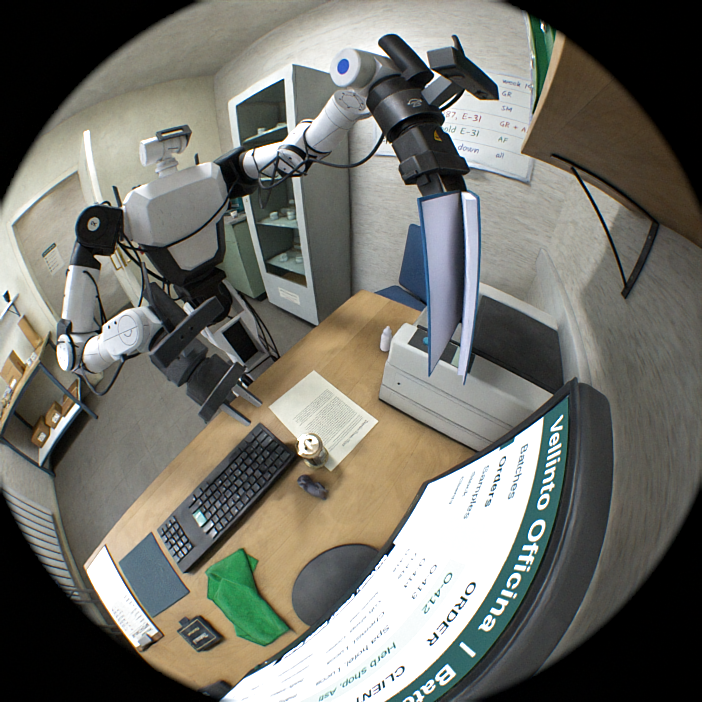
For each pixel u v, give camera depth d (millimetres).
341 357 655
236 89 893
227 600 188
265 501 377
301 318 1925
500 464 123
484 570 57
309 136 292
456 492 169
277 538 322
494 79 329
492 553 63
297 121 685
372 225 1359
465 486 159
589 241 349
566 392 83
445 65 70
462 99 510
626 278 185
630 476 80
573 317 393
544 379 308
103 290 1959
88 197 555
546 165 514
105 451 915
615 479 105
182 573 213
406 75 120
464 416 384
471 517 111
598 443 51
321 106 704
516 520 66
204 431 481
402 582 115
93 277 240
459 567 76
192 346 283
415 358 374
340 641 75
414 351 366
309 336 719
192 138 1193
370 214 1309
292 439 482
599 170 98
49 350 730
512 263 960
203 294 538
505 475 106
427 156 171
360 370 621
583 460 50
